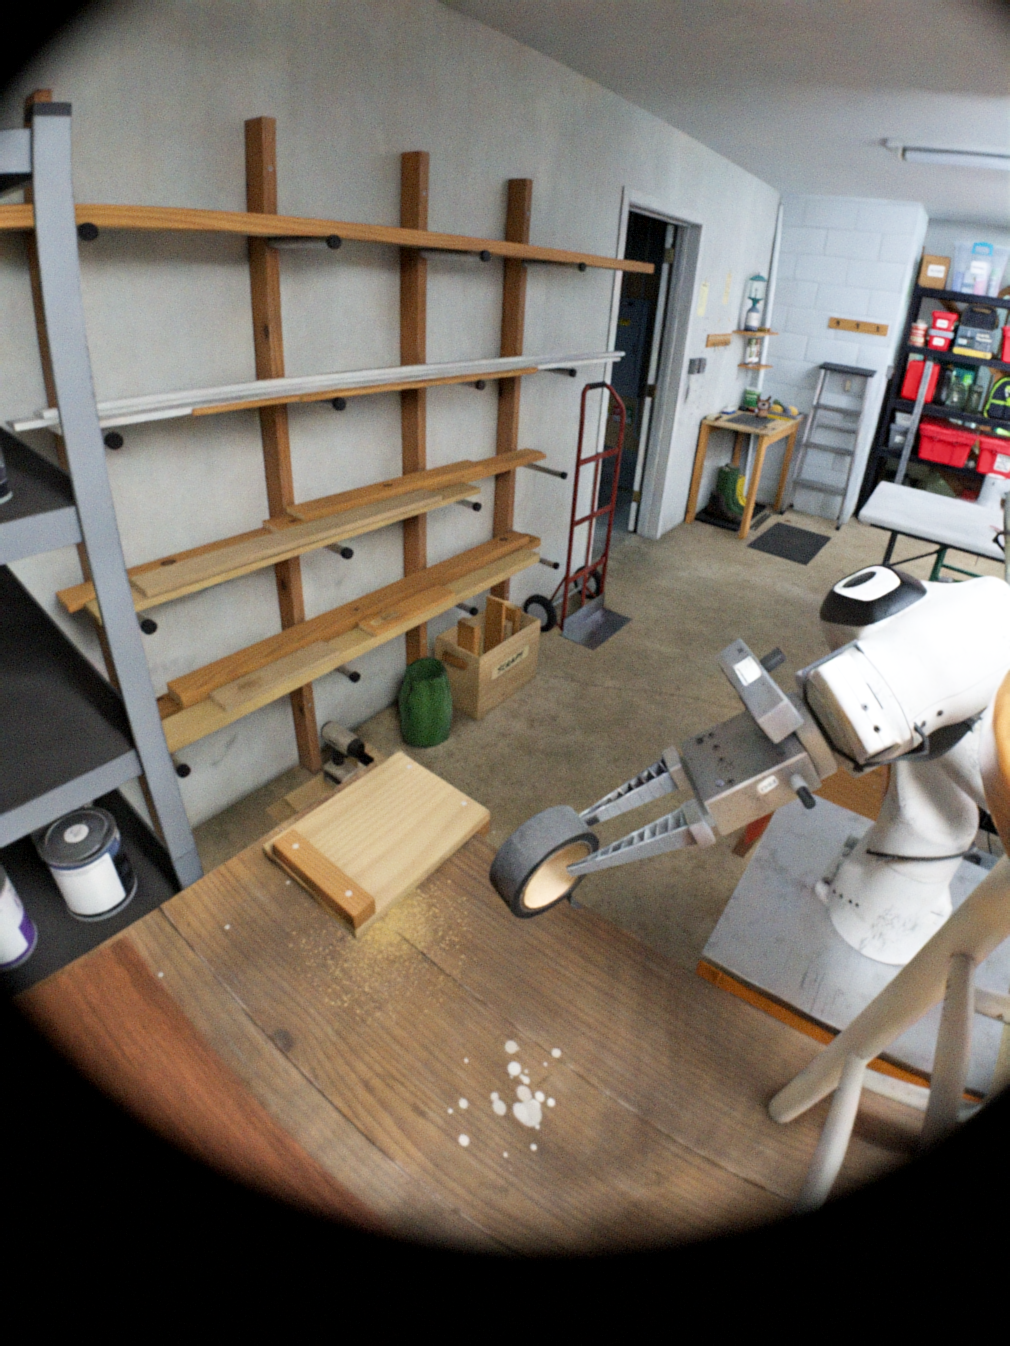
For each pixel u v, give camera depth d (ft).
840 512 15.921
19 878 2.668
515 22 6.124
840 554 14.558
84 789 2.210
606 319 10.008
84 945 2.442
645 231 15.580
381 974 2.269
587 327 9.616
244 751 6.438
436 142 6.247
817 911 2.650
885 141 9.018
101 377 4.349
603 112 8.375
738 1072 2.009
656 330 13.010
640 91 8.242
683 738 8.146
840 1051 1.544
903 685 1.377
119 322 4.340
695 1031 2.150
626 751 7.836
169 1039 1.895
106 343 4.308
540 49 6.908
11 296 3.681
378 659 7.811
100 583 2.069
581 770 7.468
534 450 8.513
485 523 8.864
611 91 8.372
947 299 15.455
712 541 14.670
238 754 6.380
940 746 1.663
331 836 2.788
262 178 4.647
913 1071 1.998
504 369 6.826
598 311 9.745
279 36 4.573
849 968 2.389
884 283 14.461
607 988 2.296
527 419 8.996
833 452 15.743
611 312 10.020
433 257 6.131
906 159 8.921
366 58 5.279
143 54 3.808
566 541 10.994
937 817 2.215
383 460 6.957
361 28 5.128
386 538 7.336
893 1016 1.368
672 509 14.890
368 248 5.988
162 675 5.428
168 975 2.126
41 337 3.834
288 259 5.334
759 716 1.330
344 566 6.920
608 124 8.551
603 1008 2.220
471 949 2.407
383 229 5.000
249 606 6.033
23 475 2.171
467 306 7.353
